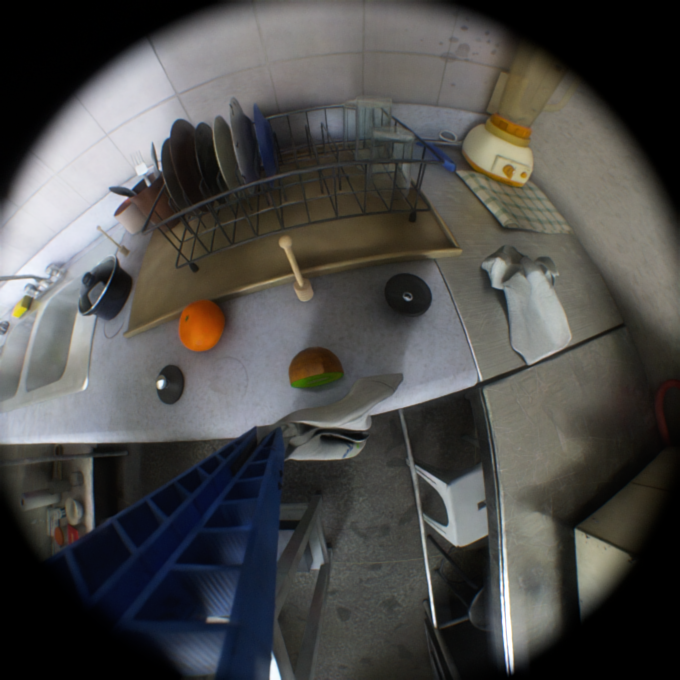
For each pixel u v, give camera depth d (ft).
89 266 1.282
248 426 0.839
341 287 0.974
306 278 0.988
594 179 0.728
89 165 0.852
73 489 2.317
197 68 0.647
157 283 1.066
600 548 0.358
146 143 0.957
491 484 0.742
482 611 1.237
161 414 0.860
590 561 0.379
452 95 1.028
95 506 3.108
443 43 0.661
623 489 0.492
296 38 0.631
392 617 2.366
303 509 2.655
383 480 3.318
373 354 0.885
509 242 1.024
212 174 0.803
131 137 0.857
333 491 3.312
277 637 0.644
